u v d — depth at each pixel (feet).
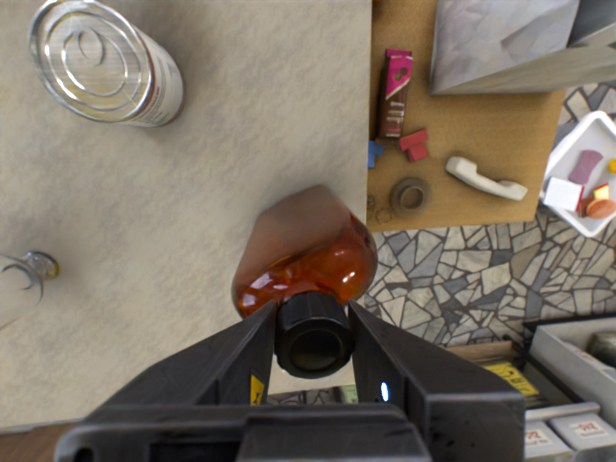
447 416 0.171
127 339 1.091
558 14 0.911
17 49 0.739
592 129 3.360
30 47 0.560
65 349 1.076
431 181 1.955
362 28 0.810
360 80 0.858
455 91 1.686
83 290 0.999
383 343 0.254
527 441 3.451
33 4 0.711
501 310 5.107
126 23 0.563
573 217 3.773
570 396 4.070
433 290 4.776
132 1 0.731
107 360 1.115
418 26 1.610
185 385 0.183
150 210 0.926
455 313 5.013
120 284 1.007
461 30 1.413
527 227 4.535
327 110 0.878
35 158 0.834
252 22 0.776
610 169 3.485
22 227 0.900
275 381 1.255
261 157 0.906
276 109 0.861
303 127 0.888
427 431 0.171
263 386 0.322
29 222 0.896
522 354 4.898
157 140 0.854
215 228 0.973
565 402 4.476
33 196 0.871
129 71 0.602
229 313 1.102
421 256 4.503
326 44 0.814
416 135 1.788
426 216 2.047
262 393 0.317
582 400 3.963
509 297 5.019
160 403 0.164
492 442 0.172
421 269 4.592
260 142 0.889
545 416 3.723
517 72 1.262
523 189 1.893
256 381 0.291
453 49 1.482
